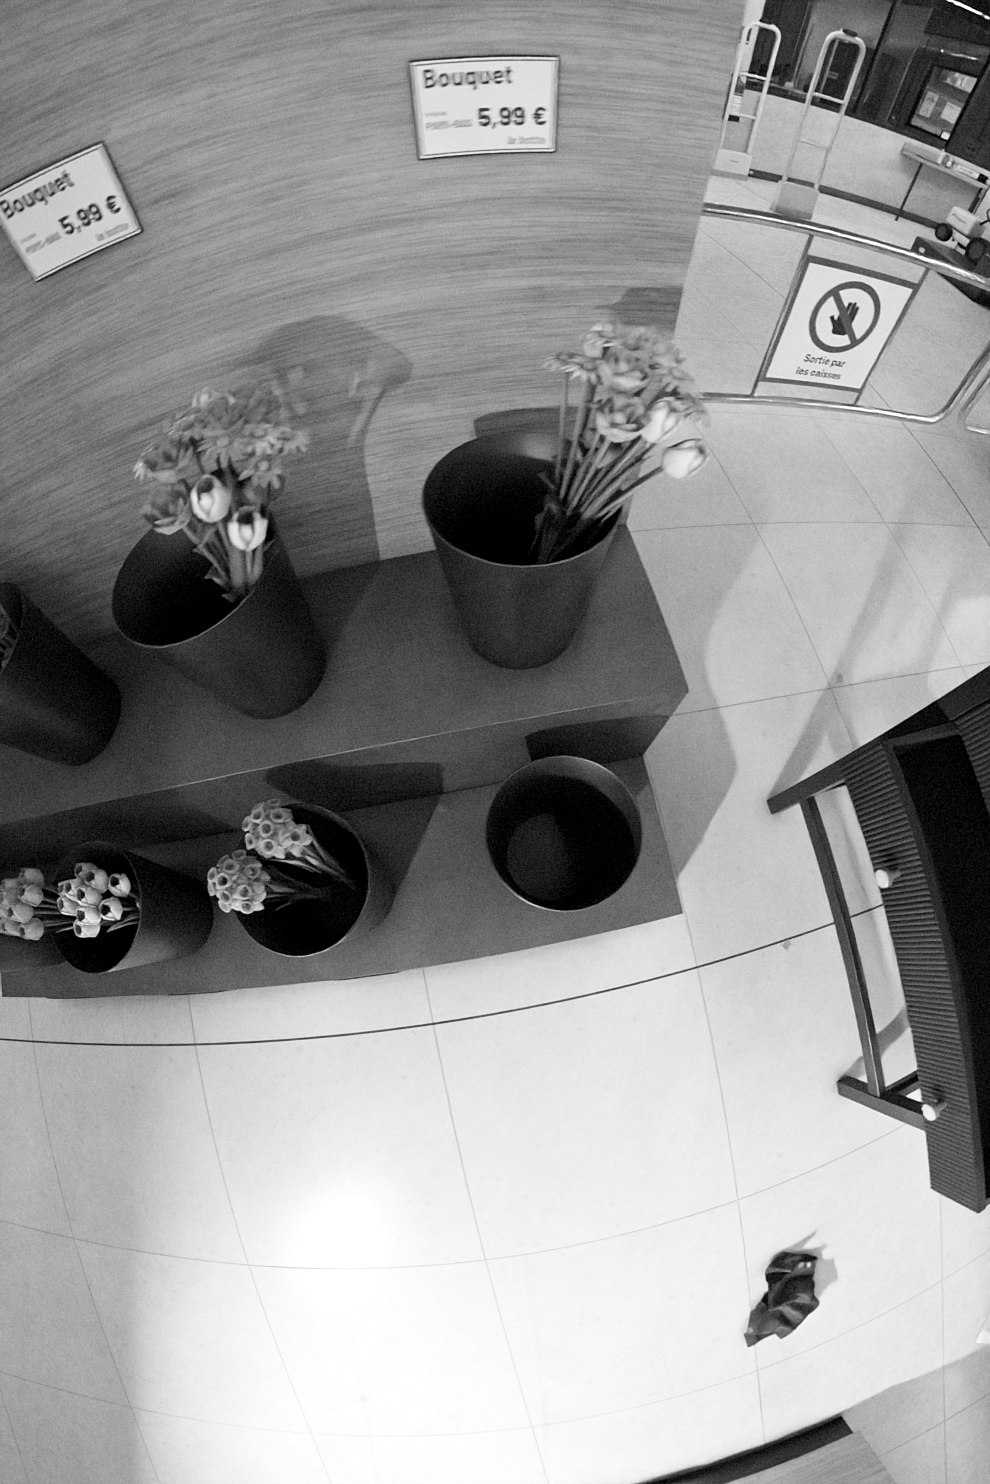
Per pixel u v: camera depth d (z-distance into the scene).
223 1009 1.056
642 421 0.375
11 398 0.351
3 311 0.266
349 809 0.995
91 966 0.678
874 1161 0.904
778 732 1.252
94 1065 0.993
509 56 0.196
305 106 0.211
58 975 0.881
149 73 0.151
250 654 0.557
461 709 0.734
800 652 1.325
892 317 0.665
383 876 0.835
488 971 1.090
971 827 0.630
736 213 0.507
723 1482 0.560
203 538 0.423
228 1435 0.641
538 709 0.733
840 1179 0.897
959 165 2.633
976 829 0.629
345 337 0.445
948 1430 0.558
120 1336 0.725
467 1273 0.863
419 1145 0.968
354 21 0.158
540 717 0.735
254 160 0.242
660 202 0.333
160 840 0.957
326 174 0.272
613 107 0.242
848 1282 0.793
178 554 0.582
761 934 1.101
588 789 0.831
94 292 0.297
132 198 0.233
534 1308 0.828
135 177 0.218
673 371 0.362
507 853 0.967
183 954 0.861
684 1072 1.011
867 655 1.325
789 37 2.645
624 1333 0.795
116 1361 0.692
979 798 0.644
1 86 0.117
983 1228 0.789
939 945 0.505
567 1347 0.786
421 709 0.735
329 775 0.793
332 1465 0.630
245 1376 0.722
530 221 0.351
